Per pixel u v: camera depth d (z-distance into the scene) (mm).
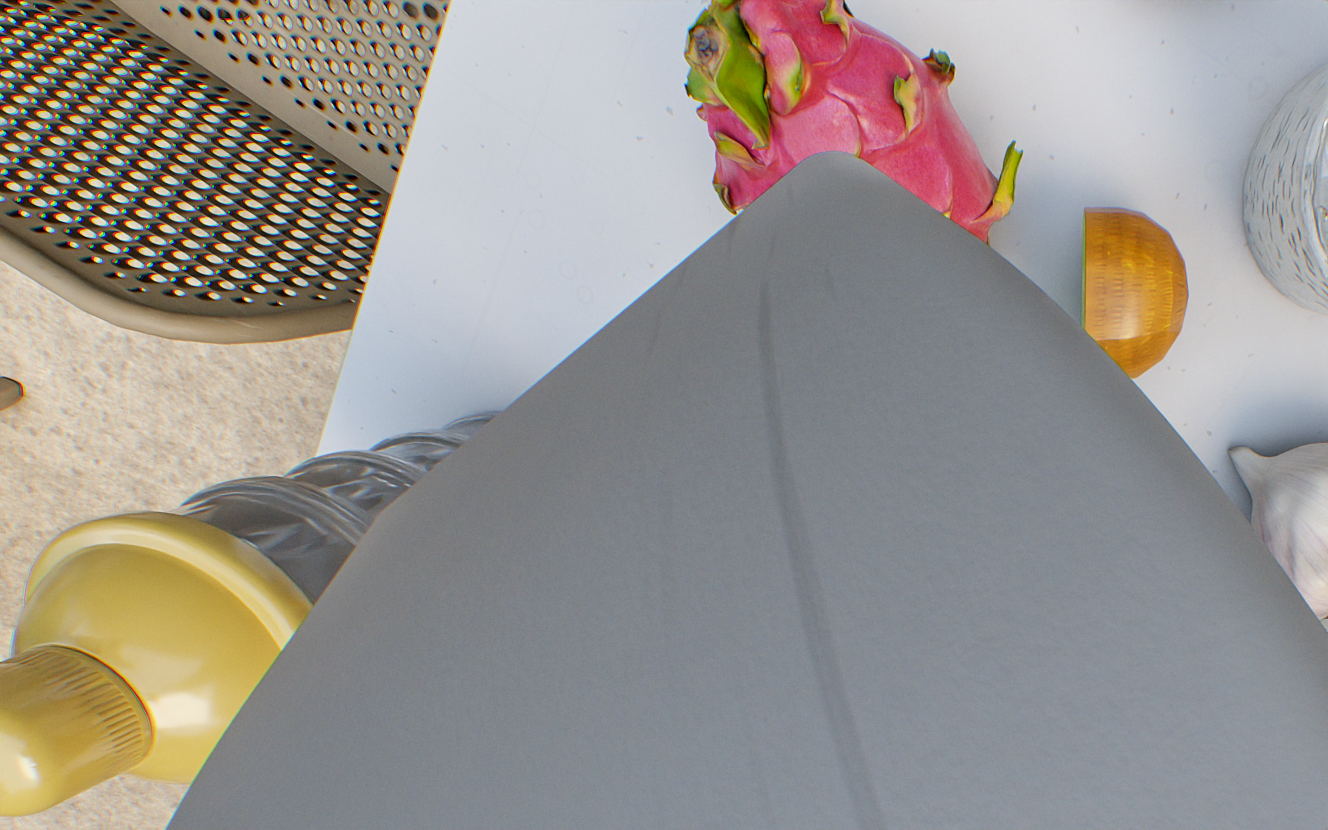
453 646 53
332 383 1127
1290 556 303
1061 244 315
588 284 334
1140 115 297
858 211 54
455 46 306
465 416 359
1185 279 281
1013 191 281
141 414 1167
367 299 344
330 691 60
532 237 329
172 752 214
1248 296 316
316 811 53
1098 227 270
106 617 204
